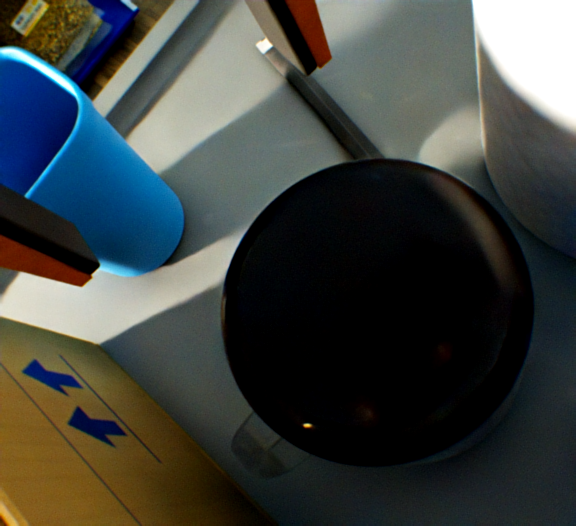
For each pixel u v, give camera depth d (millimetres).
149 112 327
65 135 270
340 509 240
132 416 239
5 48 226
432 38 287
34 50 1346
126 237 257
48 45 1341
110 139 226
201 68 325
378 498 236
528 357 234
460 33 283
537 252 244
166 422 261
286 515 245
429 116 276
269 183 292
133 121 329
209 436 265
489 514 223
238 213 292
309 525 241
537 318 237
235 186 297
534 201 217
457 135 269
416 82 283
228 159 303
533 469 223
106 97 323
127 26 1452
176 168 311
